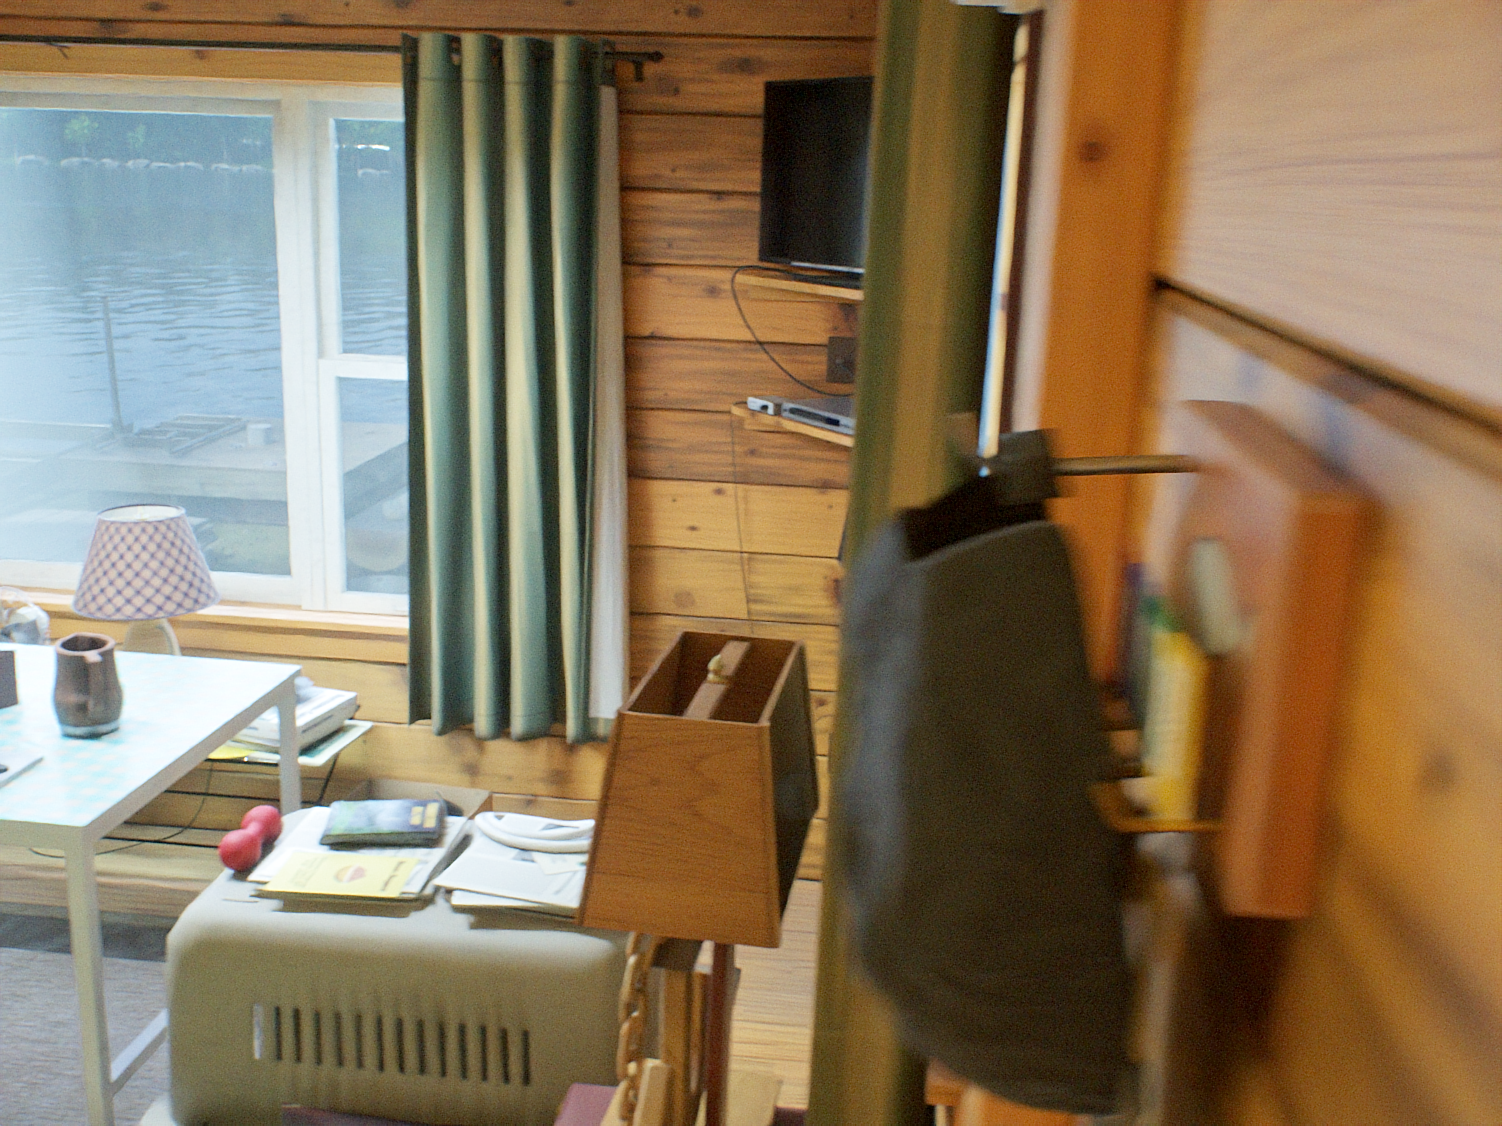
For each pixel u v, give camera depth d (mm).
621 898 1765
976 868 363
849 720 1492
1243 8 473
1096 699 356
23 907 3741
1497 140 251
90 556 3624
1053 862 356
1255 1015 379
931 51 1336
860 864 452
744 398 3745
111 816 2633
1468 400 263
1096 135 614
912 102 1349
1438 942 256
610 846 1763
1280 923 360
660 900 1758
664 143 3620
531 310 3598
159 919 3704
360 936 2360
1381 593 298
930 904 374
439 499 3738
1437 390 283
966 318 1376
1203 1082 434
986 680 366
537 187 3618
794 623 3878
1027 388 687
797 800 449
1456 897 249
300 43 3574
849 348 3678
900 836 379
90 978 2609
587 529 3698
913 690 379
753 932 1744
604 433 3686
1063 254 627
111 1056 3137
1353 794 308
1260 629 319
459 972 2337
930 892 373
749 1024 3344
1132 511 648
